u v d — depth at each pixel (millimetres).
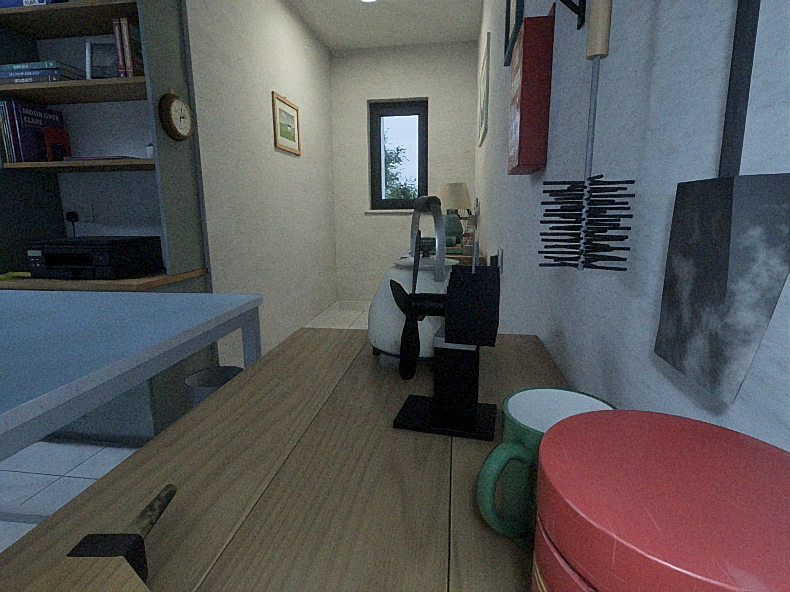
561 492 148
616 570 129
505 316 1367
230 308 862
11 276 1799
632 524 133
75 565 246
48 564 247
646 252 364
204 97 2084
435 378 478
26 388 476
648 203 362
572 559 144
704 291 217
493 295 417
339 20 3416
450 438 447
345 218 4332
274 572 283
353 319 4106
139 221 2173
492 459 272
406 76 3990
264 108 2730
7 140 1909
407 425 464
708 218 213
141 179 2128
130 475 389
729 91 210
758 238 190
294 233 3275
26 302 939
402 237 4283
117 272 1807
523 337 798
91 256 1775
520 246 1076
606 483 153
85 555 254
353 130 4155
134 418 1827
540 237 823
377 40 3824
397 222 4262
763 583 112
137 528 291
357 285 4448
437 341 452
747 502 142
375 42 3869
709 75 277
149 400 1788
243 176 2478
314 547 304
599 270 482
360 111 4111
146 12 1723
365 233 4331
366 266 4395
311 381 601
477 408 474
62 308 876
